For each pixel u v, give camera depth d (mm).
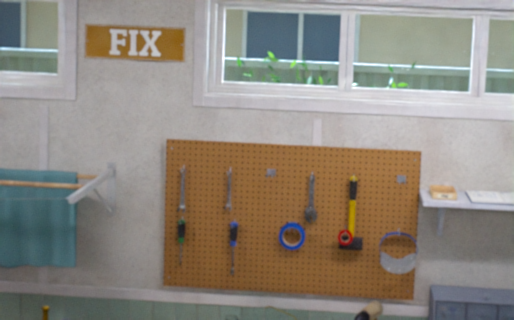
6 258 3333
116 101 3397
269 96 3356
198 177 3385
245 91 3407
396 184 3340
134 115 3399
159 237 3446
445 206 3158
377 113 3332
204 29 3339
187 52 3359
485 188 3345
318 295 3431
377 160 3335
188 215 3404
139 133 3405
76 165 3435
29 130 3431
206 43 3348
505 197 3225
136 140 3409
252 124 3374
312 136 3359
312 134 3358
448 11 3325
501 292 3330
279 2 3361
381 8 3340
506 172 3333
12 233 3313
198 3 3329
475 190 3348
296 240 3388
